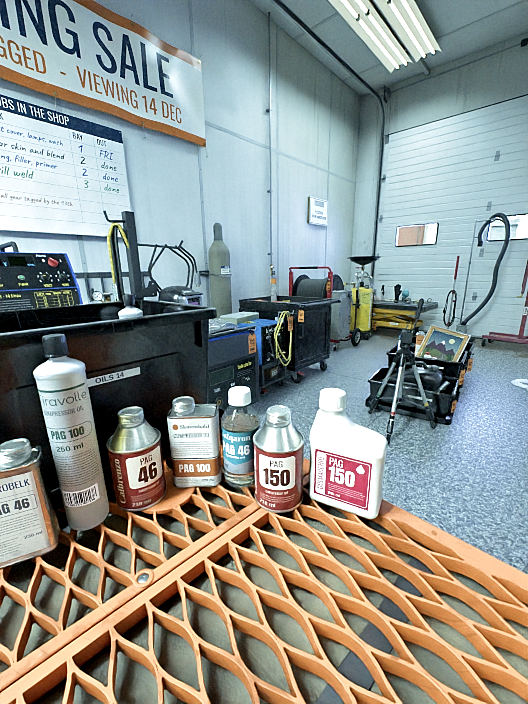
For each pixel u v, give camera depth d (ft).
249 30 10.764
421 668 0.767
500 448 6.085
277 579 1.016
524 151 12.815
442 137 14.516
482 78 13.323
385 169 16.394
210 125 10.253
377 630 0.907
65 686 0.801
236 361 6.550
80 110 7.578
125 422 1.227
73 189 7.617
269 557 1.059
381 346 14.038
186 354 1.673
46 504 1.065
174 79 8.941
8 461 0.982
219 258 10.436
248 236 12.325
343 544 1.124
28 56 6.637
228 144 10.907
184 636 0.868
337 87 14.968
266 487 1.236
